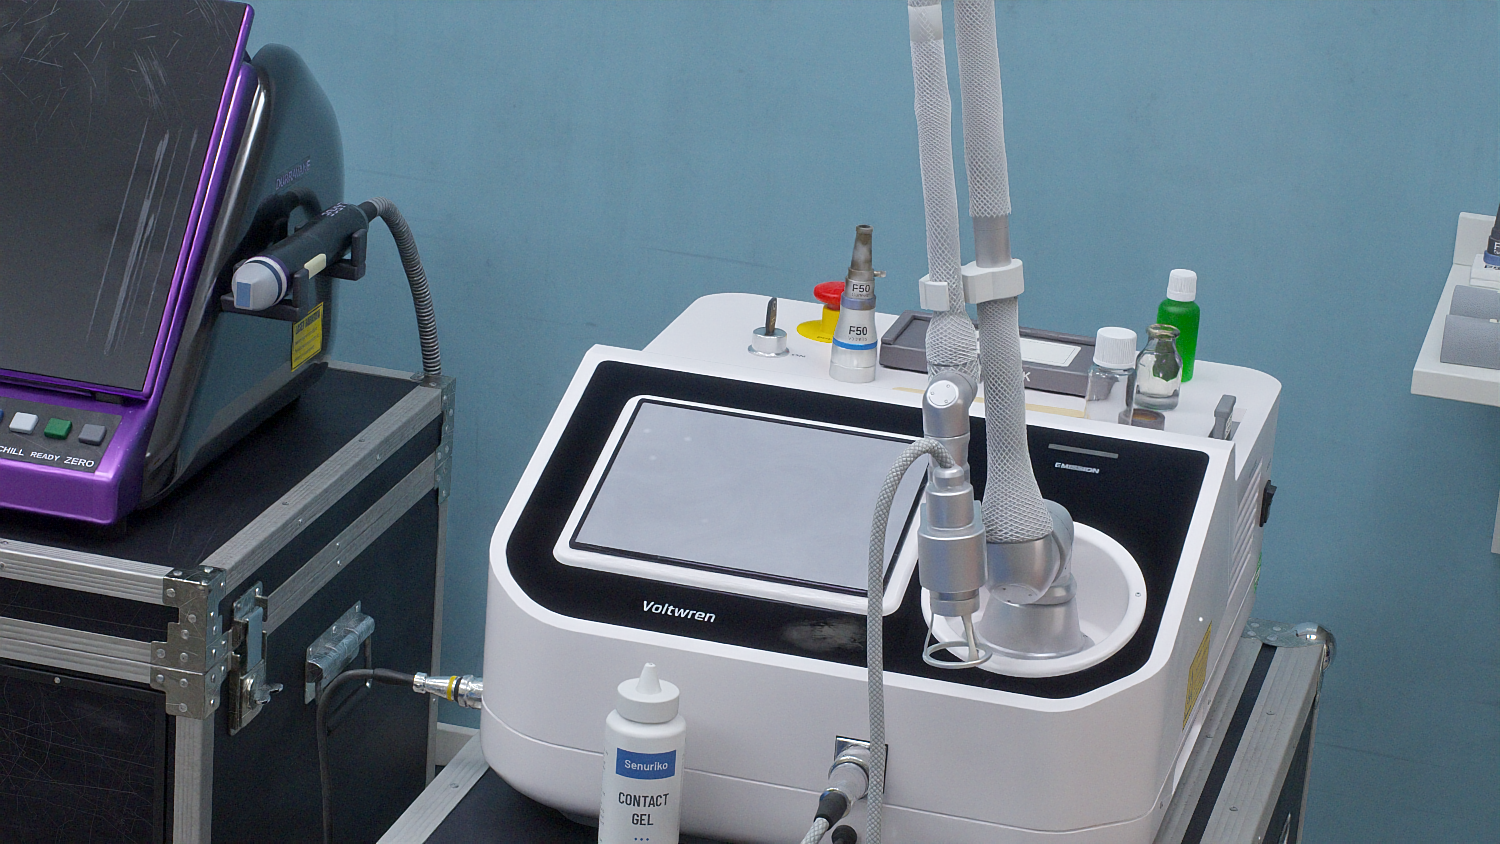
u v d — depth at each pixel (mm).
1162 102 3381
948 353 2414
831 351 2931
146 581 3000
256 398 3238
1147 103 3385
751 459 2693
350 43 3569
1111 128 3400
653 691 2498
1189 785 2806
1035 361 2939
